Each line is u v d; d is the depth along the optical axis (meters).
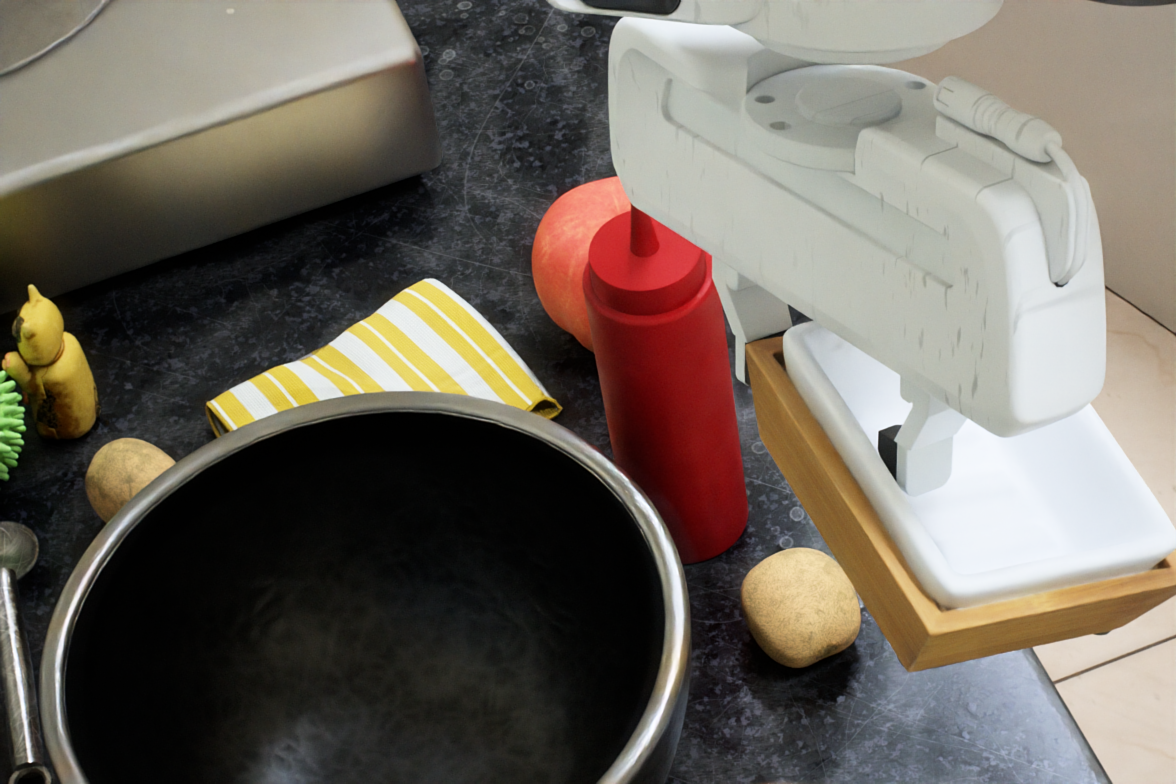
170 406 1.476
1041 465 0.995
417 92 1.495
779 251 0.957
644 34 0.971
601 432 1.443
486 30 1.631
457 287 1.511
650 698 1.185
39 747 1.339
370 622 1.347
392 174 1.525
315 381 1.463
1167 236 2.487
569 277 1.428
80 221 1.471
